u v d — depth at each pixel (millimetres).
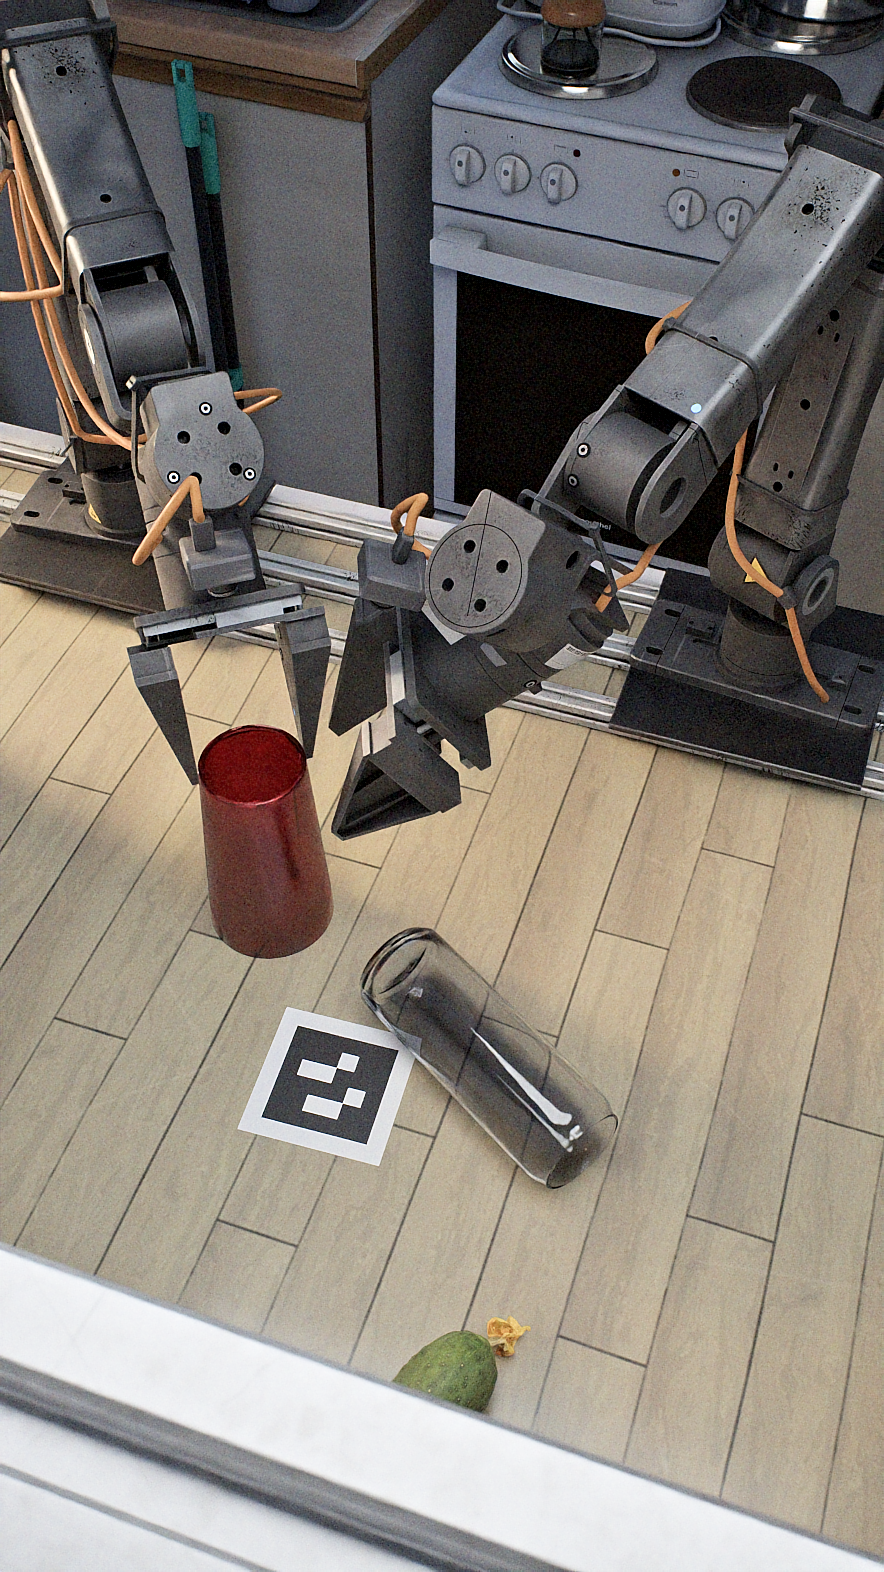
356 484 2374
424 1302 850
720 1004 981
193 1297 851
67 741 1132
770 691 1116
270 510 1282
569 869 1054
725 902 1035
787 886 1045
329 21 1904
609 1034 966
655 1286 856
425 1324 842
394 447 2372
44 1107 930
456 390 2086
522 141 1778
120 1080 942
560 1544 174
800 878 1049
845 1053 957
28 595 1240
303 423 2325
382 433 2303
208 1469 188
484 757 861
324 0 1960
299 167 1999
